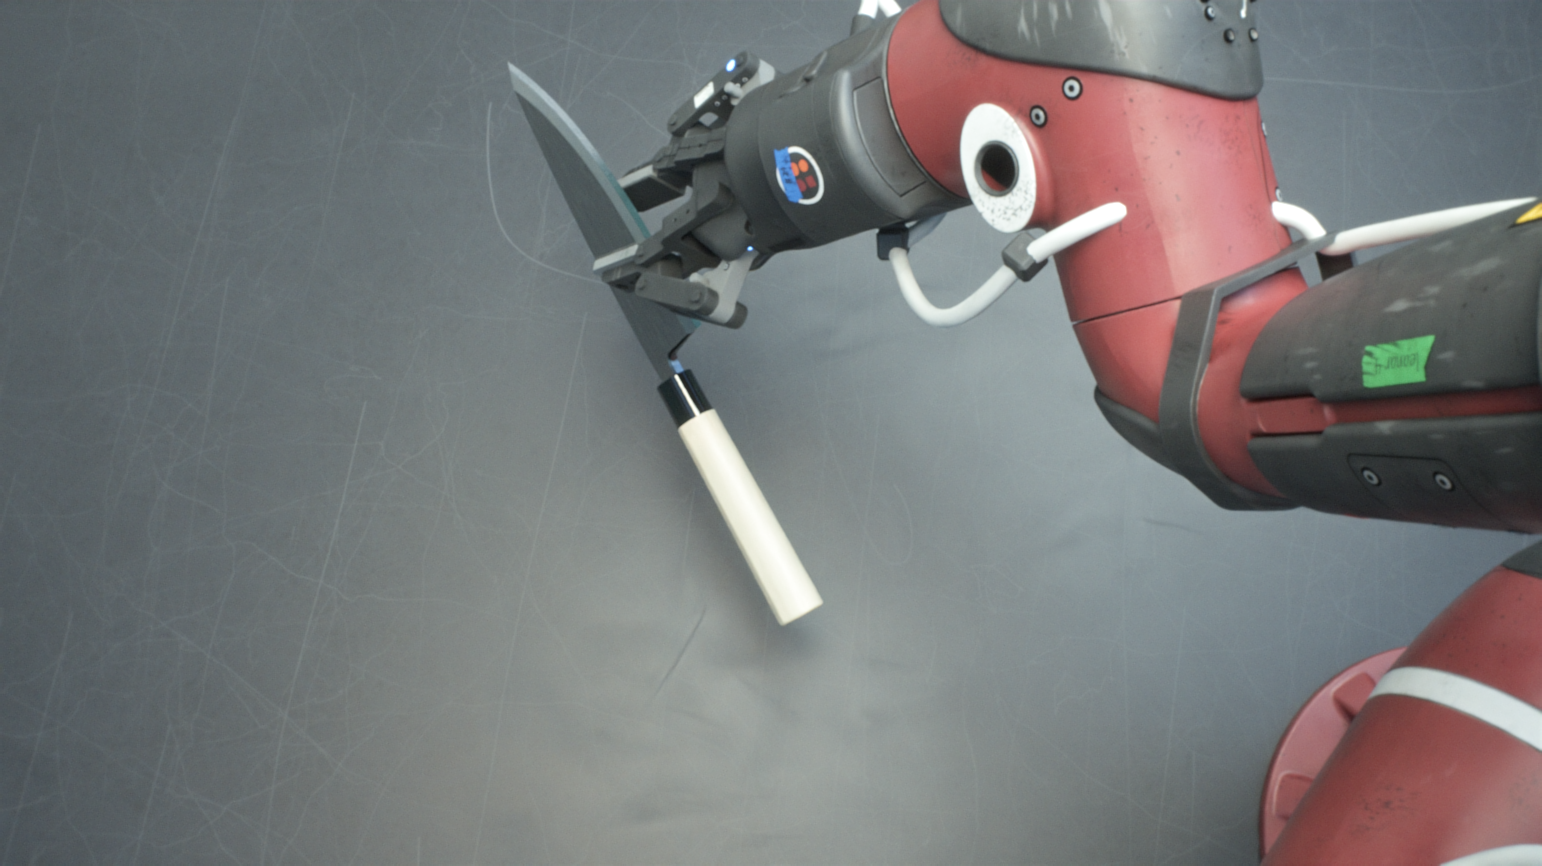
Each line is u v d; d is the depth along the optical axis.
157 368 0.948
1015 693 0.893
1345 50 0.996
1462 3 1.005
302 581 0.914
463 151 0.982
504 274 0.961
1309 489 0.472
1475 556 0.910
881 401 0.938
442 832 0.876
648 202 0.807
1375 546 0.913
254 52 1.002
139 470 0.932
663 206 0.971
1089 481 0.925
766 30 1.002
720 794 0.881
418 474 0.929
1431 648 0.562
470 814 0.879
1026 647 0.900
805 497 0.924
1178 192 0.540
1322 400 0.444
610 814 0.878
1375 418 0.430
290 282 0.961
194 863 0.872
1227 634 0.900
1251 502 0.528
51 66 1.003
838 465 0.928
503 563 0.915
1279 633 0.900
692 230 0.738
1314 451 0.454
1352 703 0.871
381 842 0.875
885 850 0.872
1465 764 0.518
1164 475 0.925
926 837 0.873
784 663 0.899
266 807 0.880
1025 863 0.869
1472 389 0.380
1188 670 0.895
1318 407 0.452
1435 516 0.430
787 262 0.961
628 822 0.877
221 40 1.005
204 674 0.900
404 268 0.963
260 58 1.001
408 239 0.968
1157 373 0.542
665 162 0.772
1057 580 0.910
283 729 0.892
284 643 0.904
